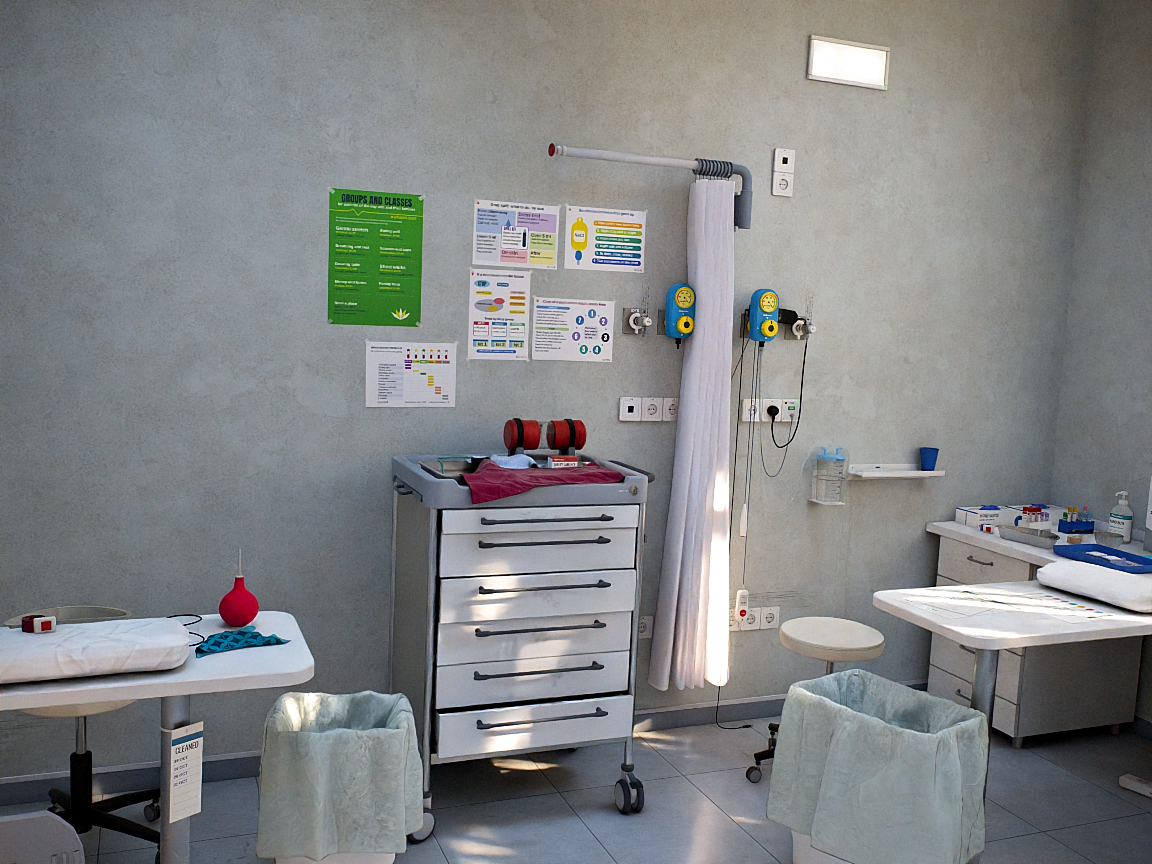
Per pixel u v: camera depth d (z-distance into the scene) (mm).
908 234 4146
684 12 3687
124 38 3057
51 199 3038
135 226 3128
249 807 3240
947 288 4247
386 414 3471
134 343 3165
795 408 4033
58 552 3157
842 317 4080
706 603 3796
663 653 3778
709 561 3778
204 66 3144
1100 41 4341
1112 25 4288
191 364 3231
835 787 2813
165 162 3137
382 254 3402
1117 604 3136
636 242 3723
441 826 3178
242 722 3419
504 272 3560
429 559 3015
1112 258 4287
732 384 3936
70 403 3120
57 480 3133
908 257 4159
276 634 2487
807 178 3948
